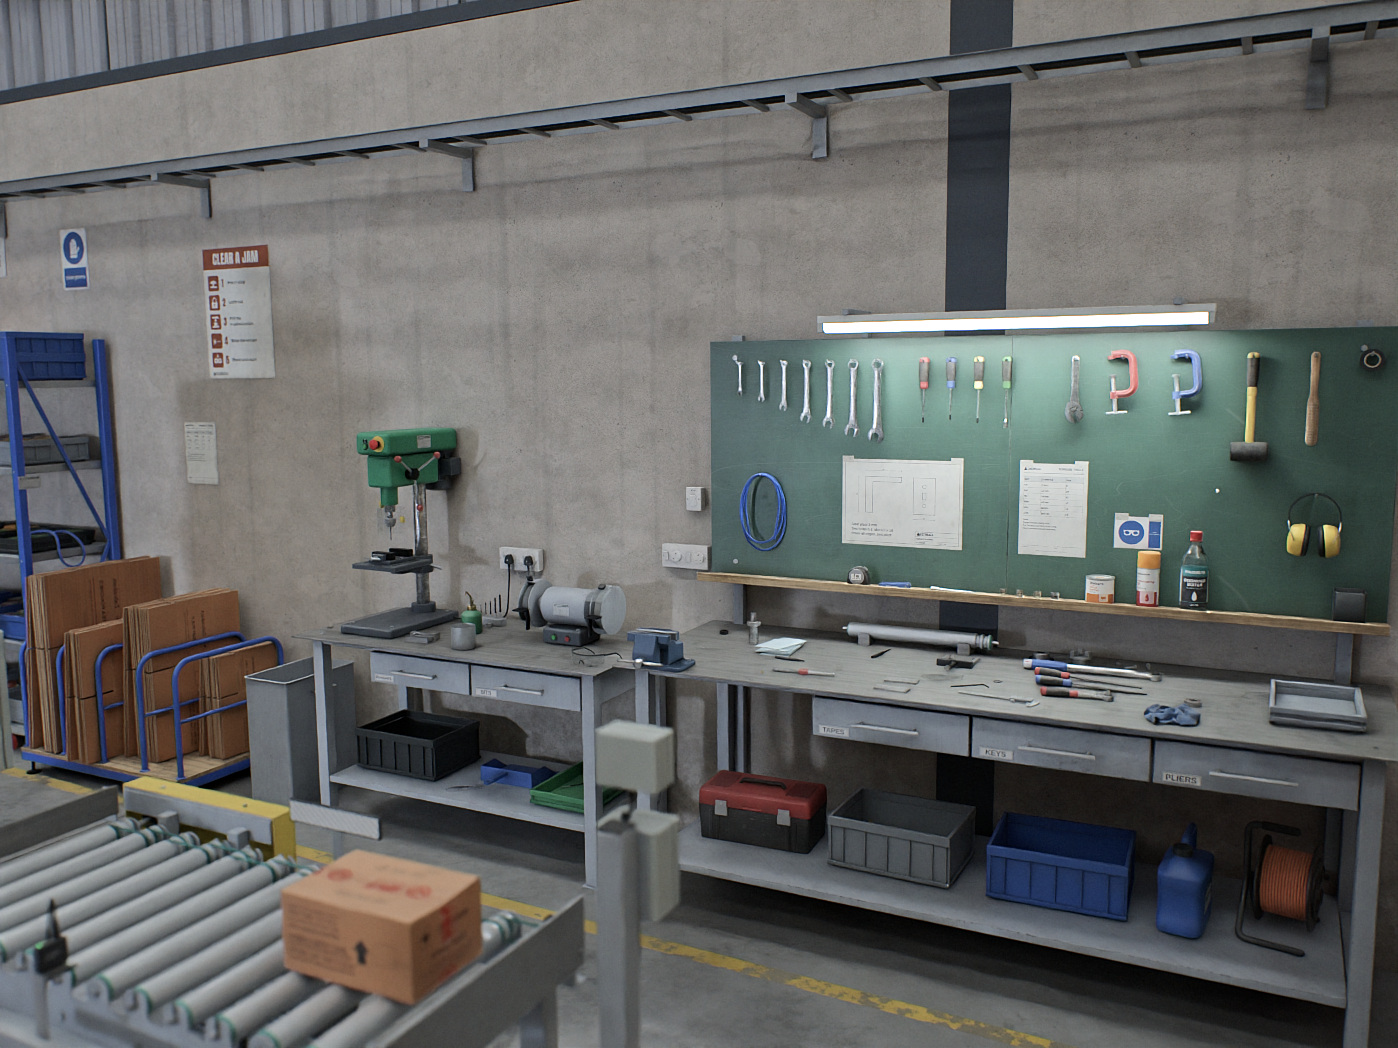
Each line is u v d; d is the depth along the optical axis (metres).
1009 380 3.702
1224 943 3.209
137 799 2.673
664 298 4.327
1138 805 3.761
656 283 4.335
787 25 3.990
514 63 4.503
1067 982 3.441
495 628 4.636
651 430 4.417
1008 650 3.859
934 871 3.566
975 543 3.847
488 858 4.362
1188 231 3.499
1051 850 3.678
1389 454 3.282
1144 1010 3.287
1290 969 3.067
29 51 6.072
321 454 5.196
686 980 3.473
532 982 1.962
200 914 2.197
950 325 3.629
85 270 5.763
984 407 3.782
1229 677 3.497
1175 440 3.532
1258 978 3.024
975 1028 3.204
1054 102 3.629
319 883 1.956
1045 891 3.420
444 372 4.831
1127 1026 3.208
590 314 4.480
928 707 3.327
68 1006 1.968
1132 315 3.383
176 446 5.618
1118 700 3.266
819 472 4.068
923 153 3.831
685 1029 3.214
